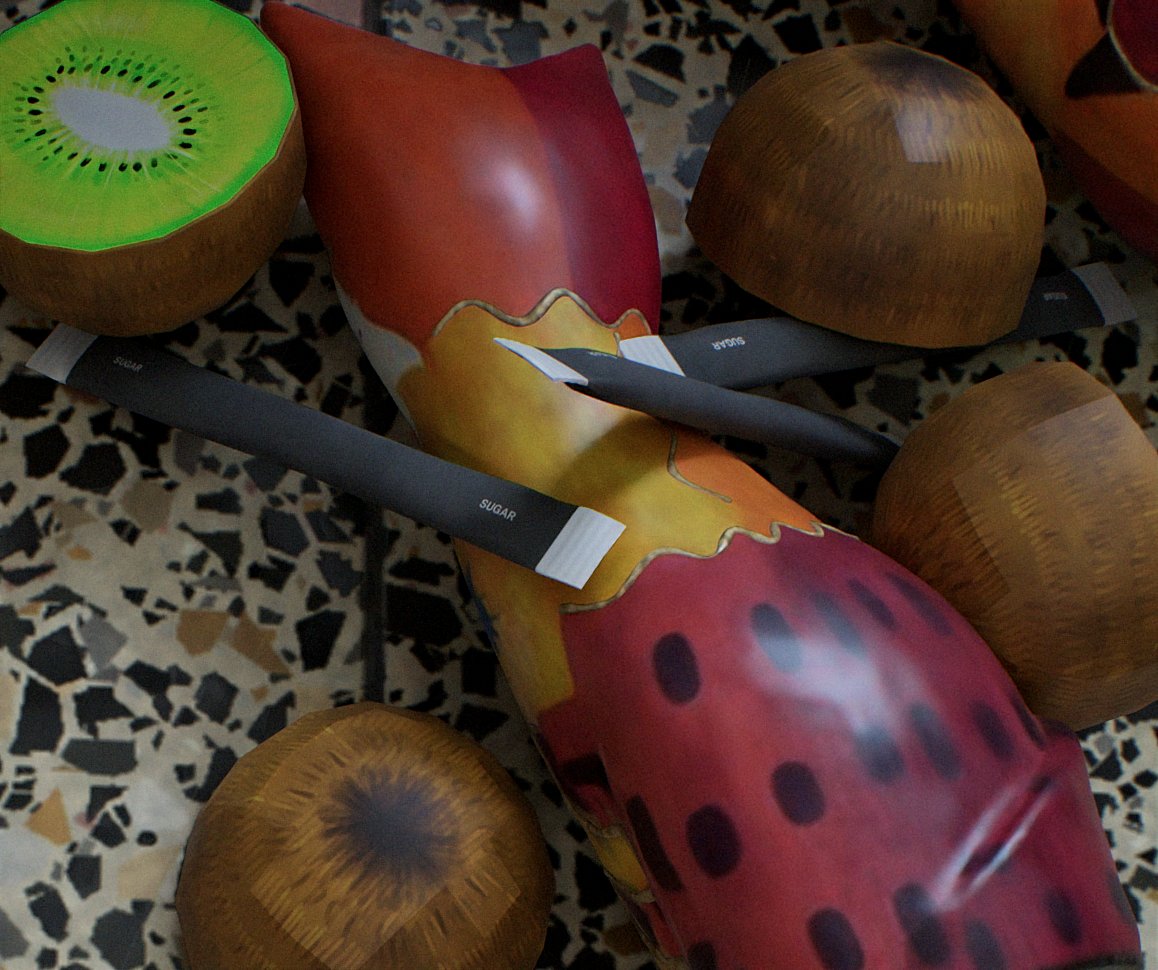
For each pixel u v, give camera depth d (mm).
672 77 523
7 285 472
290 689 481
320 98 476
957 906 412
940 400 511
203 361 496
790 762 418
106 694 477
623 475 446
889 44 484
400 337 463
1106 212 507
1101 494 448
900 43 530
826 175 468
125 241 453
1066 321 510
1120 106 486
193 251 458
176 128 464
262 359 497
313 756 448
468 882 443
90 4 480
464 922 443
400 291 461
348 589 488
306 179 481
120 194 458
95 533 485
